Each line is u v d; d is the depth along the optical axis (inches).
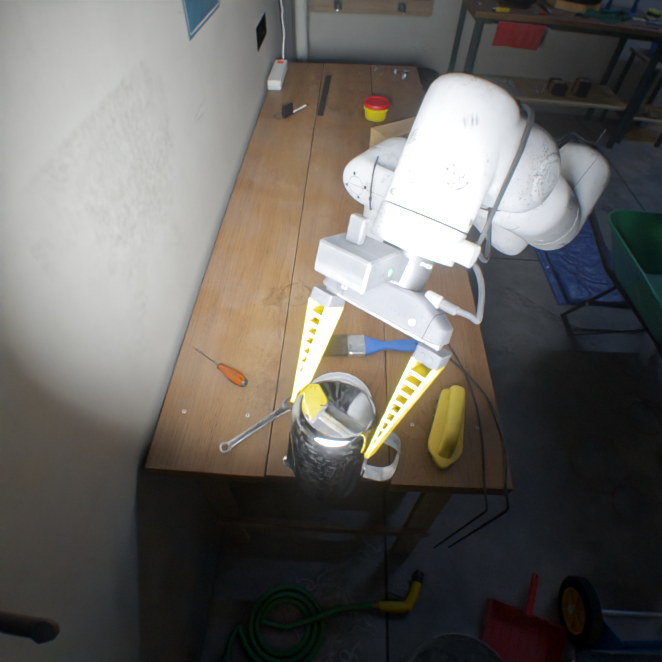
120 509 26.75
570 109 132.92
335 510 56.82
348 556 53.21
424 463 29.27
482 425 31.08
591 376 70.44
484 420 31.34
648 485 58.60
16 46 15.51
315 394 15.76
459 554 53.33
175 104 32.21
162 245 31.74
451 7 112.60
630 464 60.65
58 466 20.17
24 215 17.03
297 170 52.34
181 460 29.22
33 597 18.18
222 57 43.52
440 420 29.80
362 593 50.55
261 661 45.53
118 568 26.54
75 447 21.61
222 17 42.31
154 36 27.52
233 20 46.51
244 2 50.73
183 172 35.03
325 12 115.88
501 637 47.30
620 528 54.95
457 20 115.16
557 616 48.63
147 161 28.23
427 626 48.29
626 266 59.64
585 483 58.98
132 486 28.44
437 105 11.13
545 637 47.17
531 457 61.53
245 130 56.48
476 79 10.59
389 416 14.25
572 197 18.45
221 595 50.20
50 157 18.37
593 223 70.37
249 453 29.62
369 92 67.51
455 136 10.95
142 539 30.21
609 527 55.08
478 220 28.24
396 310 13.06
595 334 76.18
